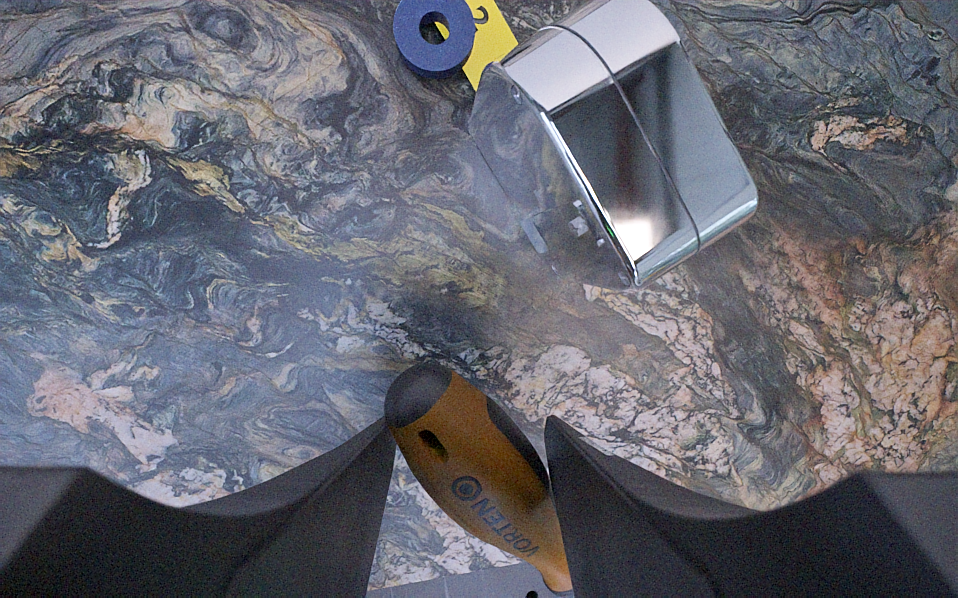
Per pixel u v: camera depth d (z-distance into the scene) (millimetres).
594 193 115
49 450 190
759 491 224
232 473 199
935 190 215
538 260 201
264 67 182
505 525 123
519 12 189
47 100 176
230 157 184
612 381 211
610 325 208
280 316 193
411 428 116
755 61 201
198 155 183
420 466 119
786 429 222
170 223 185
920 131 211
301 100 185
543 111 112
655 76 113
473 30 168
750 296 212
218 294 190
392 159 191
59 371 187
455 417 118
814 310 216
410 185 192
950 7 206
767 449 222
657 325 210
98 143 179
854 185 211
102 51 176
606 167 115
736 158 118
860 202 213
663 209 117
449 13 167
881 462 229
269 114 184
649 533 66
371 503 113
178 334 190
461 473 117
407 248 195
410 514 208
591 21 117
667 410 215
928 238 218
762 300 213
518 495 122
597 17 117
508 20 189
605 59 113
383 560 210
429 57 168
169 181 183
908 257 218
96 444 192
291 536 66
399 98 188
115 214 183
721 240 208
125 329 188
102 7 174
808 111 205
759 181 207
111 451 193
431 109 190
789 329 216
